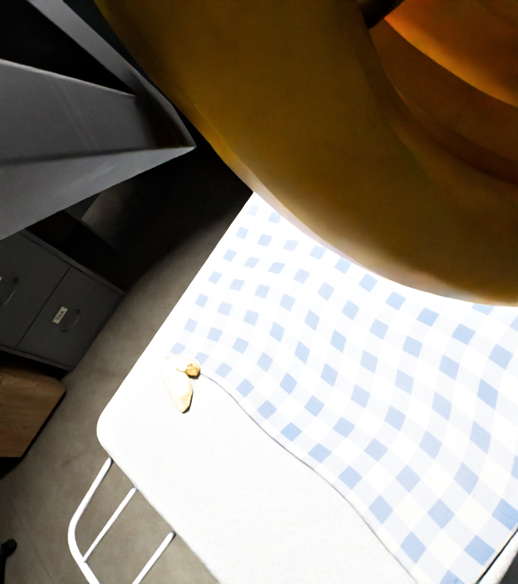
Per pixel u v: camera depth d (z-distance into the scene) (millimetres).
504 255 81
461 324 278
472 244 80
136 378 416
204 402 364
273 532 288
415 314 298
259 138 57
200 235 1619
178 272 1599
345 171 64
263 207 419
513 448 232
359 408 293
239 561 291
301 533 278
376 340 306
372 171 64
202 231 1622
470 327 274
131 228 1805
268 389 336
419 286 94
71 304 1501
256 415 332
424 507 245
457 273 86
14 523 1514
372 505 260
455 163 76
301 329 343
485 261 83
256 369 349
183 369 382
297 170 63
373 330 311
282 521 288
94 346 1677
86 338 1650
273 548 283
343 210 72
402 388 282
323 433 299
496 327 264
